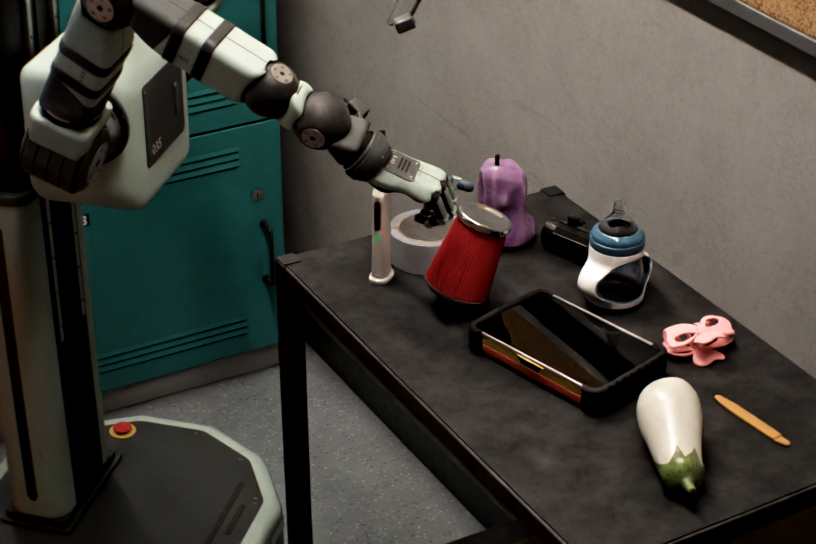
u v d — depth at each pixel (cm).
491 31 276.0
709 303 229.2
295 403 248.8
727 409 207.0
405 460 338.0
